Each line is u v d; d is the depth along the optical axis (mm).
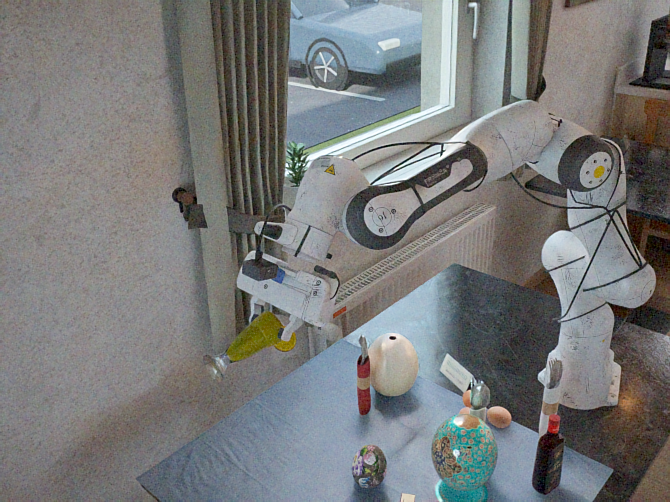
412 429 1480
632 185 2671
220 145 1514
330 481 1355
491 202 2833
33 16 1228
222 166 1540
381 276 2178
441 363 1689
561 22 2853
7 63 1217
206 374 1838
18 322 1378
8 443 1438
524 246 3228
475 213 2596
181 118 1539
